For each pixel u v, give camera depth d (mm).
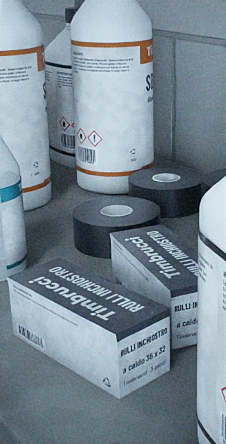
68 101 831
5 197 546
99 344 416
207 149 879
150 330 425
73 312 427
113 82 728
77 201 749
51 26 1138
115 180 762
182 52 880
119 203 656
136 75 736
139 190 705
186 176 736
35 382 433
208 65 845
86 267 593
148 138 772
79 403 413
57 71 832
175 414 404
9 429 389
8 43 657
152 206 649
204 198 333
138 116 751
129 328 410
